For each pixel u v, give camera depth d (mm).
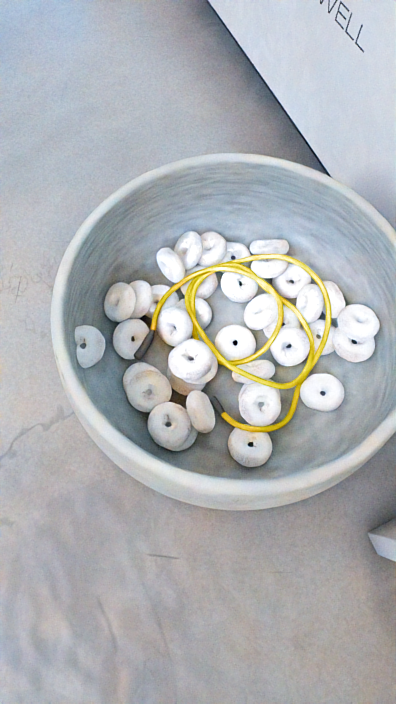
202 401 479
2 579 459
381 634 443
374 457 516
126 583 460
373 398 491
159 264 570
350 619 449
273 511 491
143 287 530
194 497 364
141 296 526
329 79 486
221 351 525
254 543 477
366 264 522
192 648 437
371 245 487
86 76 775
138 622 445
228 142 713
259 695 421
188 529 482
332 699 420
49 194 666
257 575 465
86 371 503
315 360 526
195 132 721
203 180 514
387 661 434
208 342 518
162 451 489
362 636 442
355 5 406
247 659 434
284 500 365
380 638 442
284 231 589
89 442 519
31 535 477
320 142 553
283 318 546
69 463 508
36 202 659
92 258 500
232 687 424
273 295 535
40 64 788
